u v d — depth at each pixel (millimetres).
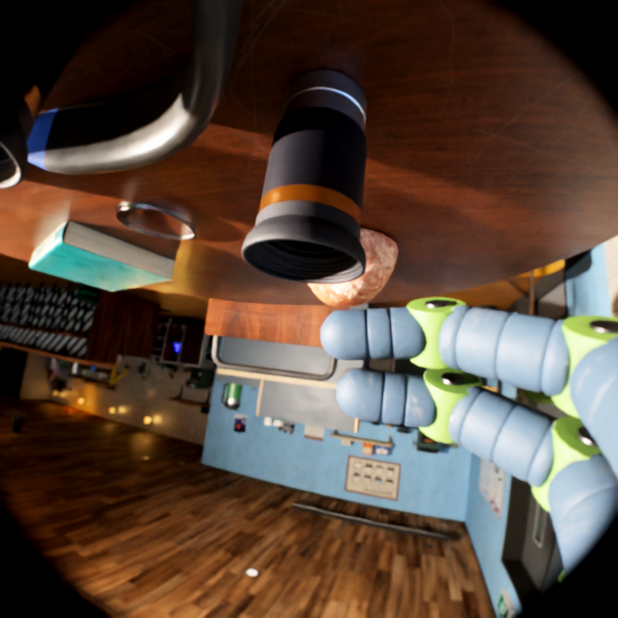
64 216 254
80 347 4447
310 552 2874
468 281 295
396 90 110
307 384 2786
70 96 122
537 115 108
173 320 6663
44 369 8005
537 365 58
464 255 241
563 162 129
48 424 5706
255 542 2933
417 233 218
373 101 117
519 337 61
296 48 98
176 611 1789
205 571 2331
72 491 3218
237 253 300
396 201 183
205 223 243
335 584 2387
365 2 80
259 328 938
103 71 110
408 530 3255
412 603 2176
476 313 70
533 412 64
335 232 89
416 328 77
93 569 1989
